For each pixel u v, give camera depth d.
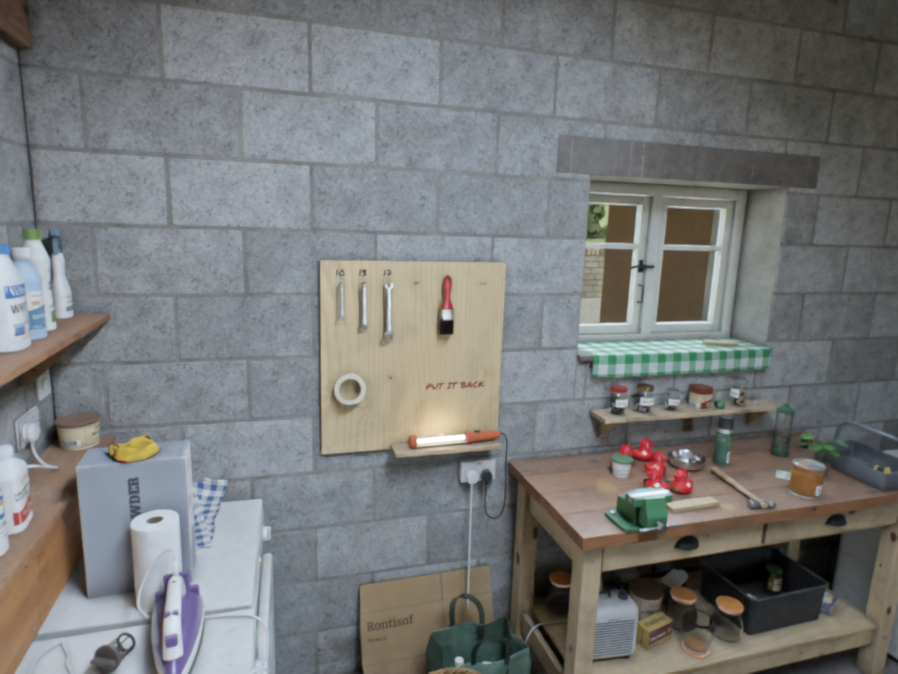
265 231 1.949
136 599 1.456
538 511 2.246
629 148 2.278
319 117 1.930
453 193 2.111
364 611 2.284
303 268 2.006
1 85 1.554
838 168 2.601
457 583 2.399
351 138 1.973
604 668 2.111
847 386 2.875
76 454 1.747
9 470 1.287
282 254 1.977
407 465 2.263
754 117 2.422
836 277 2.719
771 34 2.372
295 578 2.215
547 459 2.406
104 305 1.849
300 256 1.996
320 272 2.006
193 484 2.033
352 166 1.991
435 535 2.356
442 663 2.096
